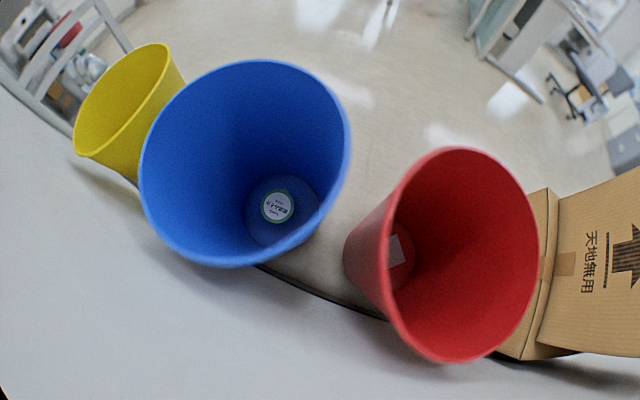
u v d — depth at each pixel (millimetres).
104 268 100
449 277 407
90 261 90
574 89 858
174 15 958
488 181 278
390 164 689
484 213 321
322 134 339
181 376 67
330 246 601
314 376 131
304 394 102
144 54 291
